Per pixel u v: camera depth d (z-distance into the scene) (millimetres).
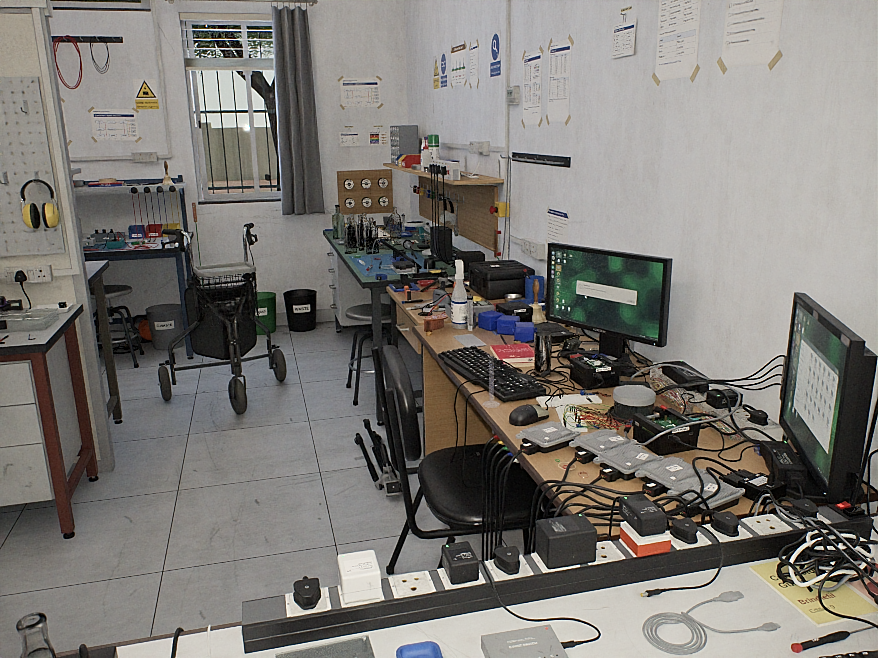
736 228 1840
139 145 5051
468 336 2554
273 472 3207
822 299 1578
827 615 1053
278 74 5019
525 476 2155
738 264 1844
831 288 1550
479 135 3807
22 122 2796
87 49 4825
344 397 4082
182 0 4887
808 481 1461
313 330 5443
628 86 2297
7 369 2493
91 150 4986
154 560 2567
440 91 4486
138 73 4935
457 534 1984
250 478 3156
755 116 1737
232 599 2346
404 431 1872
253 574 2476
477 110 3805
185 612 2287
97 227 5121
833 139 1512
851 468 1320
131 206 5140
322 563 2531
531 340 2450
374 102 5363
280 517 2835
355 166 5450
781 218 1680
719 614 1067
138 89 4958
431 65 4646
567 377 2121
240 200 5318
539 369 2123
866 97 1423
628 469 1507
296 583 1047
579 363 2051
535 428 1704
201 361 4763
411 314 2877
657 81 2132
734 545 1171
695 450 1644
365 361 4701
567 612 1077
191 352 4798
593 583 1120
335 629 1028
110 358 3674
